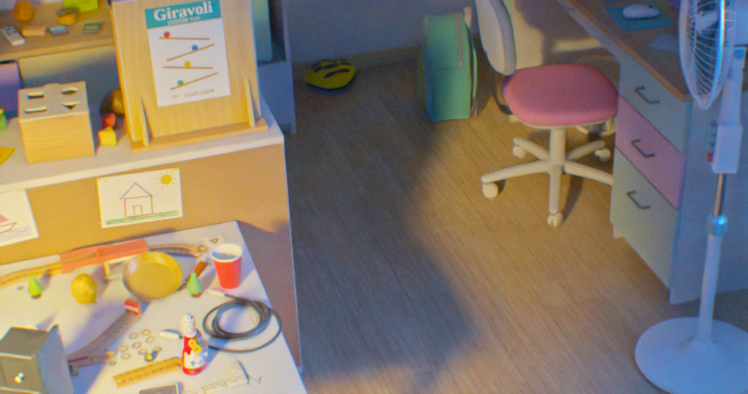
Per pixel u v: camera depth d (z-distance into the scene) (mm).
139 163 3365
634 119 4064
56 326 2749
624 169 4202
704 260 4039
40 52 4680
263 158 3466
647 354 3851
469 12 5027
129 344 3074
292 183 4800
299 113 5260
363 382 3830
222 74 3404
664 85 3786
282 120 5046
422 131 5098
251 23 3357
